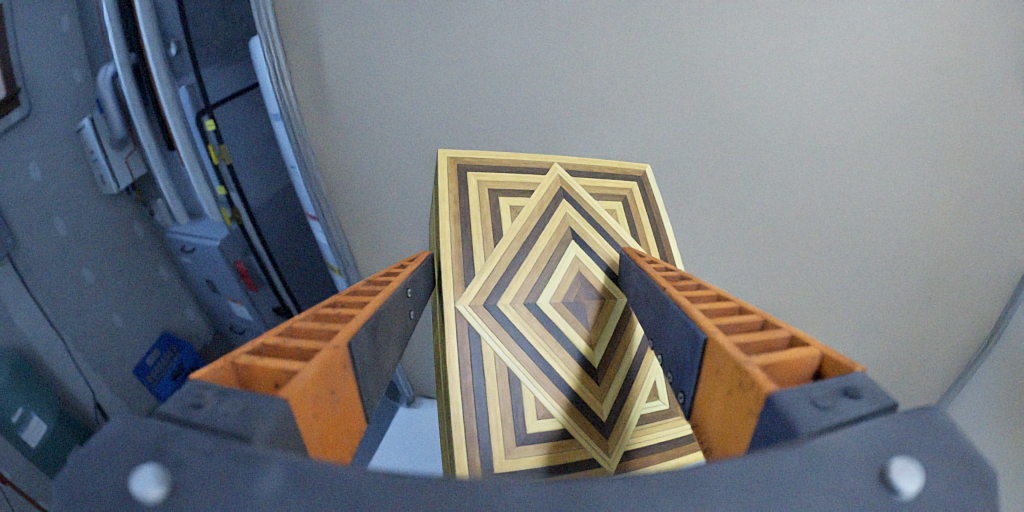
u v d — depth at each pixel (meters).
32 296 0.890
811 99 0.275
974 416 0.276
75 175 1.130
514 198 0.181
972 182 0.220
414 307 0.140
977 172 0.210
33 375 0.737
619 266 0.169
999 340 0.256
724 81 0.300
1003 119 0.160
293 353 0.081
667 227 0.192
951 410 0.348
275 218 1.382
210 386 0.060
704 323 0.085
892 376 0.403
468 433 0.130
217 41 1.008
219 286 1.322
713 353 0.077
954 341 0.323
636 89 0.333
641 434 0.140
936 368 0.360
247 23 1.106
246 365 0.071
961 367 0.335
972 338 0.303
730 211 0.370
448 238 0.164
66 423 0.834
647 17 0.292
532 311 0.157
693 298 0.105
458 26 0.345
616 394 0.147
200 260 1.265
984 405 0.257
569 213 0.183
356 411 0.087
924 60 0.195
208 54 0.988
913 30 0.187
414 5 0.342
